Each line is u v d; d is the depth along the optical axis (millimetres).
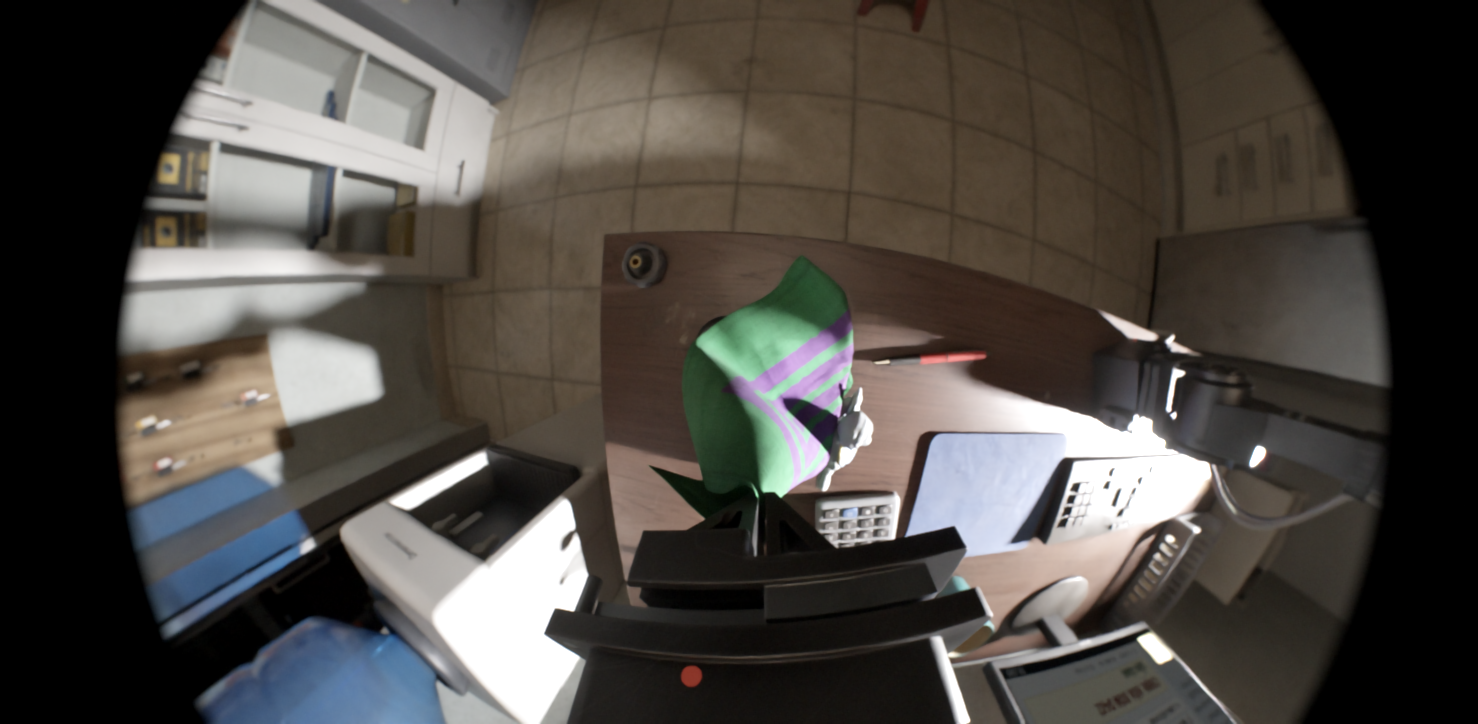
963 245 863
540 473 486
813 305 268
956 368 274
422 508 321
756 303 270
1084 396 260
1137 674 161
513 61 743
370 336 757
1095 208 713
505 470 470
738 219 931
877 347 279
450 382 1248
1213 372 97
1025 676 229
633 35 736
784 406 256
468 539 365
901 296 264
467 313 1130
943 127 751
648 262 263
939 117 743
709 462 162
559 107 843
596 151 895
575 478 460
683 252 275
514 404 1221
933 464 299
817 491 325
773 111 812
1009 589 345
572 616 53
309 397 499
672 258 277
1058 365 257
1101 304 815
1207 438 100
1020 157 729
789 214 911
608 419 330
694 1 676
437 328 1121
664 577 63
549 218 980
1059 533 287
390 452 797
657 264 263
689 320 291
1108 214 705
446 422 1180
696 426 197
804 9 661
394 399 911
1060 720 156
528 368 1161
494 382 1206
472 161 825
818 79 757
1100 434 267
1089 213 727
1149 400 177
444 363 1196
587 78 802
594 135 877
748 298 280
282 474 374
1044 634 319
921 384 283
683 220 948
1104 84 510
